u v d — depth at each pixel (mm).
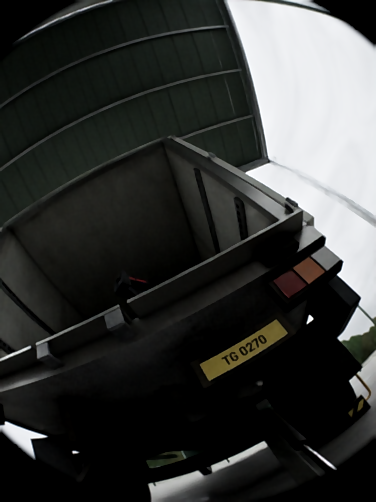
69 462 868
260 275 981
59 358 878
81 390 974
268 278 1040
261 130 4526
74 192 2587
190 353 1059
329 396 958
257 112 4281
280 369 1185
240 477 1427
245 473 1550
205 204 2263
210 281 1015
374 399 1022
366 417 795
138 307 925
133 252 3399
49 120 3120
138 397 1234
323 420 1038
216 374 743
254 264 1032
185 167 2379
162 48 3177
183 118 4058
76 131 3438
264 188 1425
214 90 3961
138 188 2923
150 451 947
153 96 3636
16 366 821
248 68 3702
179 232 3547
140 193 2971
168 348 1023
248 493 725
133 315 4091
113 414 1288
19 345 1617
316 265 951
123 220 3071
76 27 2339
